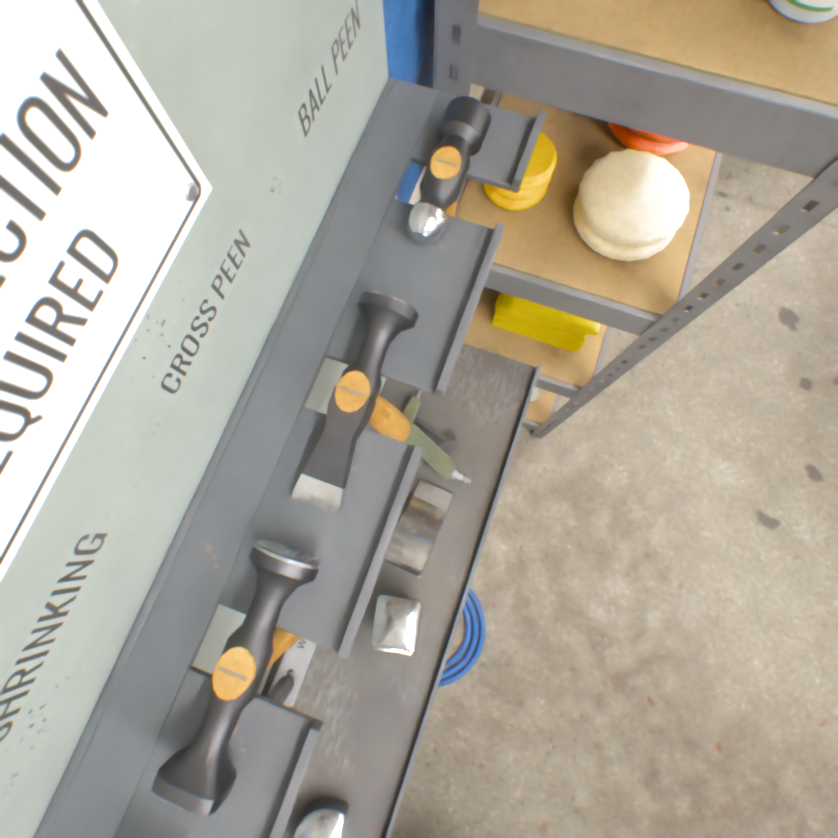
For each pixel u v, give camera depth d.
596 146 0.844
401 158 0.361
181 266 0.220
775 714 1.436
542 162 0.754
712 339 1.723
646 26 0.425
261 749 0.269
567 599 1.524
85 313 0.173
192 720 0.273
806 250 1.801
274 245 0.296
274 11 0.222
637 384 1.689
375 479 0.304
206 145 0.209
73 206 0.155
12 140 0.131
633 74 0.424
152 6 0.162
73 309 0.168
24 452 0.169
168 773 0.240
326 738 0.685
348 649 0.273
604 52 0.420
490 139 0.363
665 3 0.430
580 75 0.441
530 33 0.426
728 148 0.456
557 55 0.432
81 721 0.268
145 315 0.209
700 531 1.566
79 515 0.211
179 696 0.276
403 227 0.347
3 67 0.123
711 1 0.430
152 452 0.247
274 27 0.226
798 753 1.411
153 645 0.283
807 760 1.407
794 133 0.423
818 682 1.455
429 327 0.328
